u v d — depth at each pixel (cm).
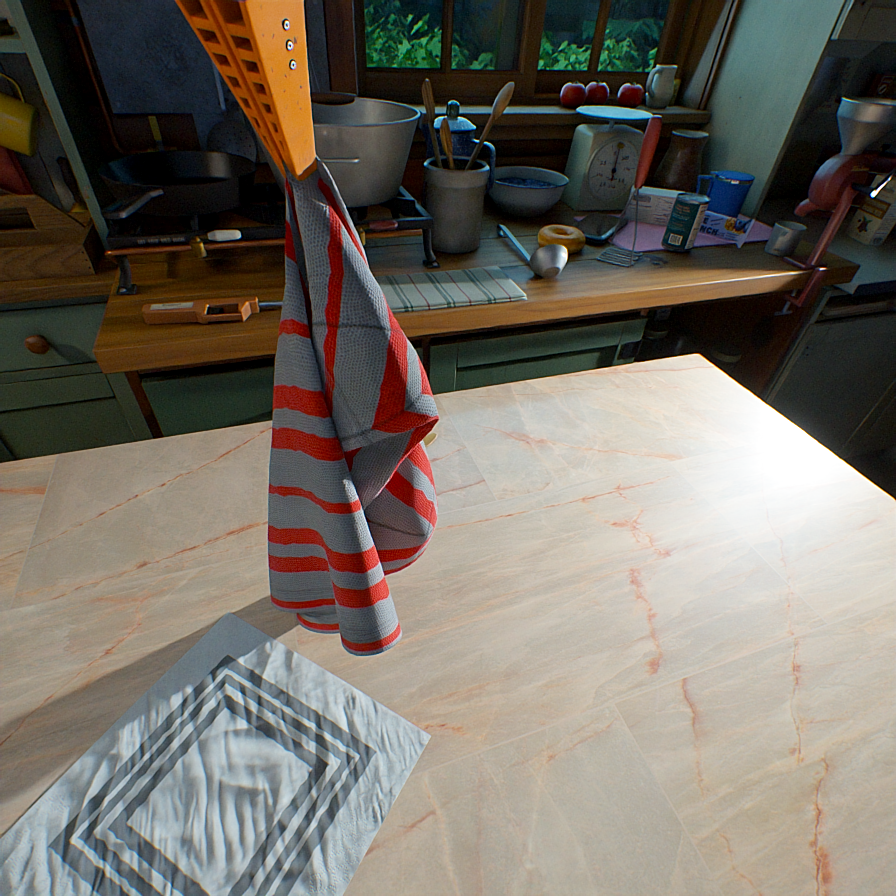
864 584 60.9
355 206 89.9
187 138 110.3
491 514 66.7
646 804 43.0
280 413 32.3
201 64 102.4
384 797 42.4
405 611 55.6
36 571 57.2
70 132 87.6
